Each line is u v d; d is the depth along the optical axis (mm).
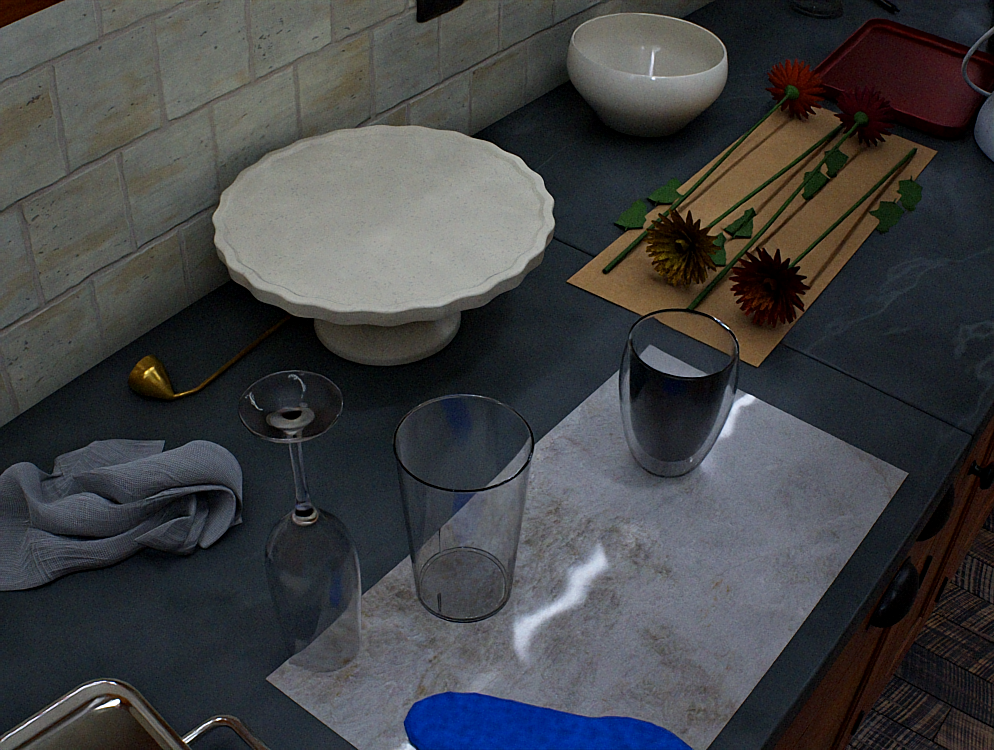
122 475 819
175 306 1049
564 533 867
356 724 731
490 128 1334
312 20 1037
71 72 845
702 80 1257
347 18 1073
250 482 896
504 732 724
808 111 1366
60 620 780
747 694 757
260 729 724
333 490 893
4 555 819
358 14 1083
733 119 1375
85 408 952
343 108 1125
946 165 1319
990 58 1540
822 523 879
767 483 912
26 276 891
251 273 905
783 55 1526
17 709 718
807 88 1341
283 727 726
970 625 1927
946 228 1212
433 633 791
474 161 1050
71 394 965
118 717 715
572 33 1321
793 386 1004
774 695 757
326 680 757
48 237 894
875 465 929
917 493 906
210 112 985
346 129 1085
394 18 1127
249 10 969
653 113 1266
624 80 1248
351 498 888
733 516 884
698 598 821
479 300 900
